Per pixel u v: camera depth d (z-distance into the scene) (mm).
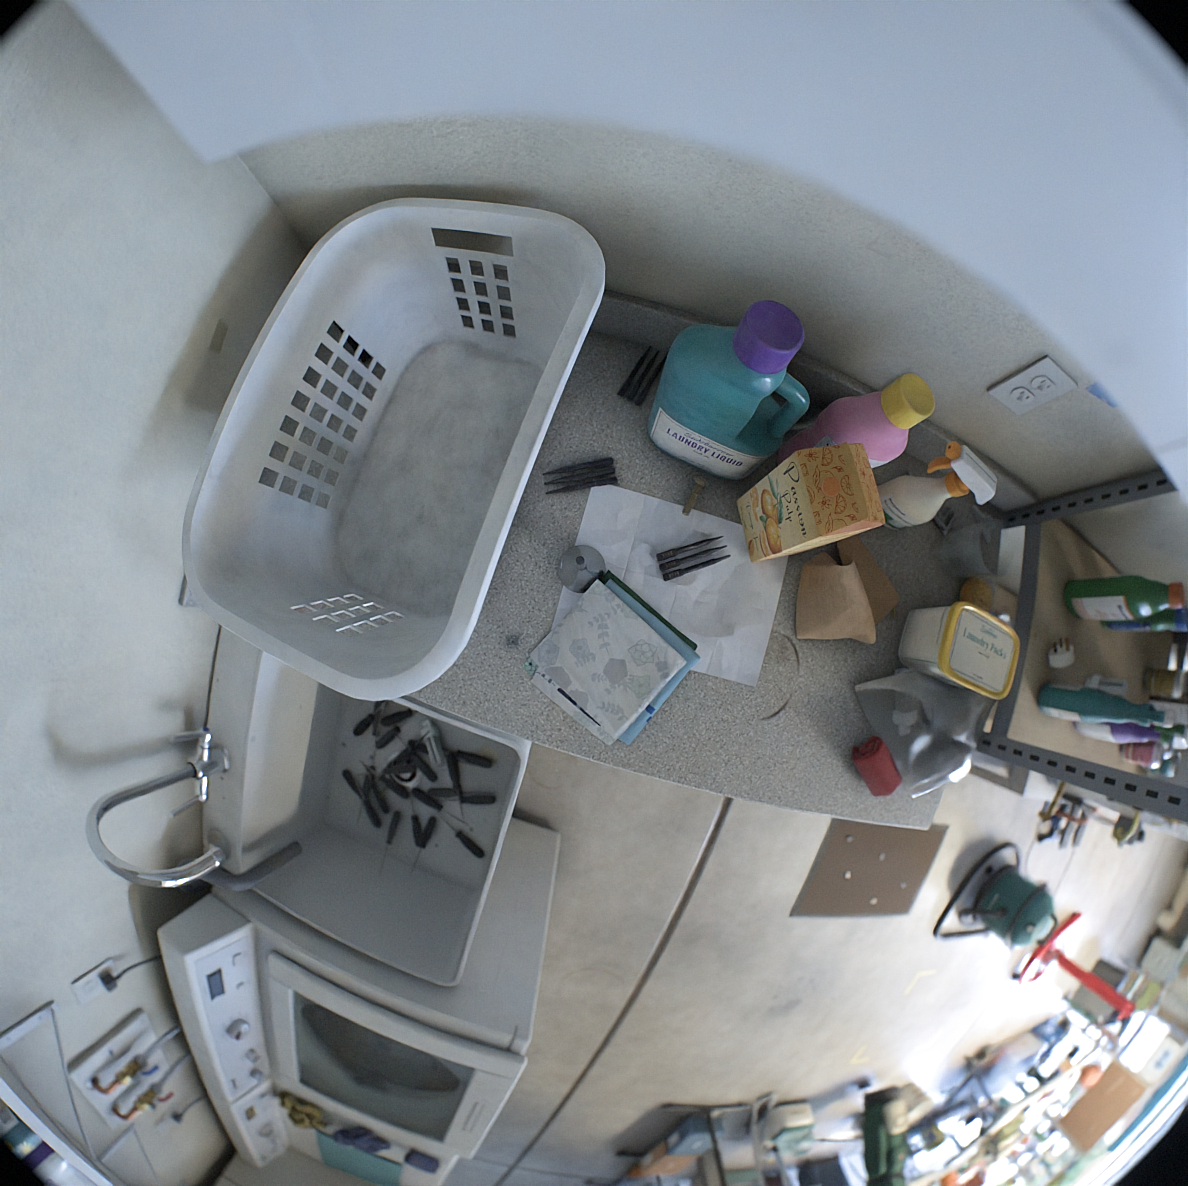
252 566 443
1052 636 496
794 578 595
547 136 298
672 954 1402
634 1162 1291
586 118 63
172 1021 402
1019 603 536
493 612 601
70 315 204
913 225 59
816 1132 1260
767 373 358
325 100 56
